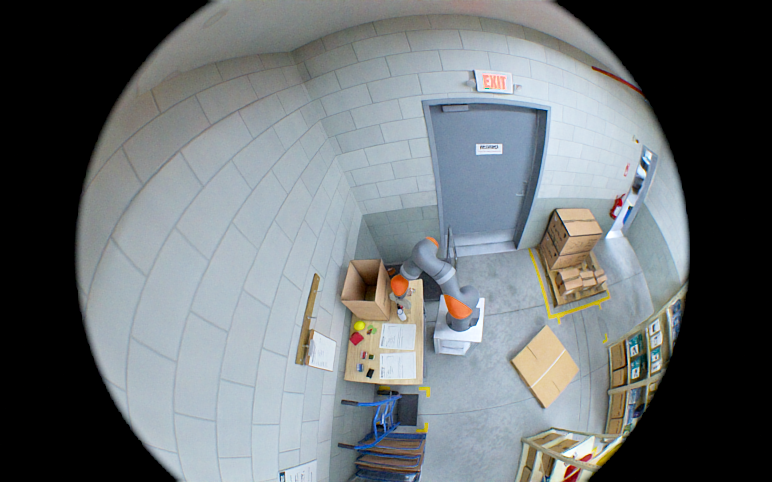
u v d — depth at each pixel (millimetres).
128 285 196
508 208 2264
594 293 1659
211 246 570
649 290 964
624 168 952
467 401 1688
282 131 984
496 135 1536
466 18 547
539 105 1005
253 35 317
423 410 1762
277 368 802
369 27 739
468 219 2511
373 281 1831
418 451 1122
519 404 1426
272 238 936
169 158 331
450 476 1069
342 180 1882
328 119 1445
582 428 687
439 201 2113
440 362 2079
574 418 888
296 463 595
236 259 695
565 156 1319
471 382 1818
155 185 297
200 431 249
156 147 256
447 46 826
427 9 494
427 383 1962
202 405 331
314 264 1311
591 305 1680
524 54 656
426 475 1159
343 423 1236
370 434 1540
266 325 811
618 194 1310
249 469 315
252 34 302
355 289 1659
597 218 1810
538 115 1189
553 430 920
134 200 216
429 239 1220
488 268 2625
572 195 1674
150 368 194
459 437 1421
